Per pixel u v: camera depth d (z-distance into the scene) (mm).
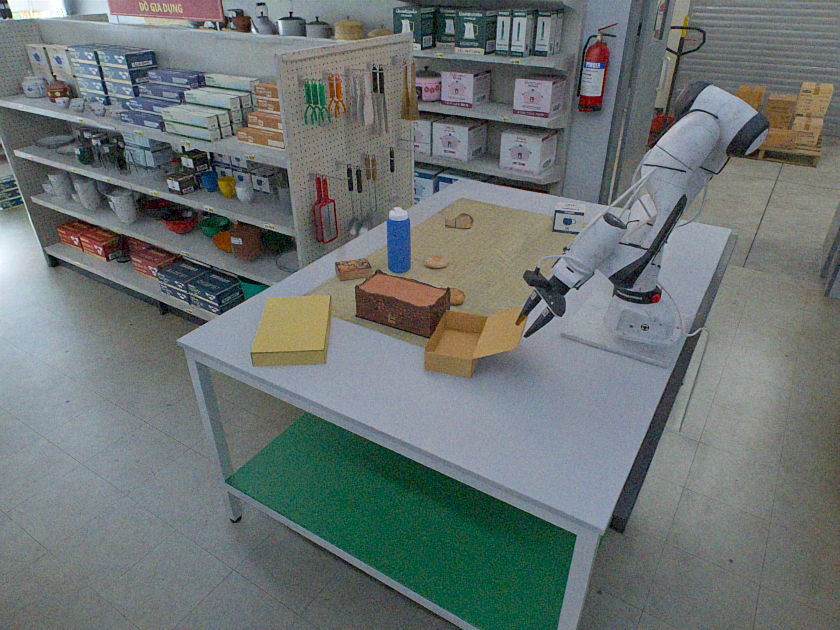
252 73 2749
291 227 2522
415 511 1920
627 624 1829
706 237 2386
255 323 1832
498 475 1286
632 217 1569
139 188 3018
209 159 3029
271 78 2699
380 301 1784
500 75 4064
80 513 2207
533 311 1887
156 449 2496
